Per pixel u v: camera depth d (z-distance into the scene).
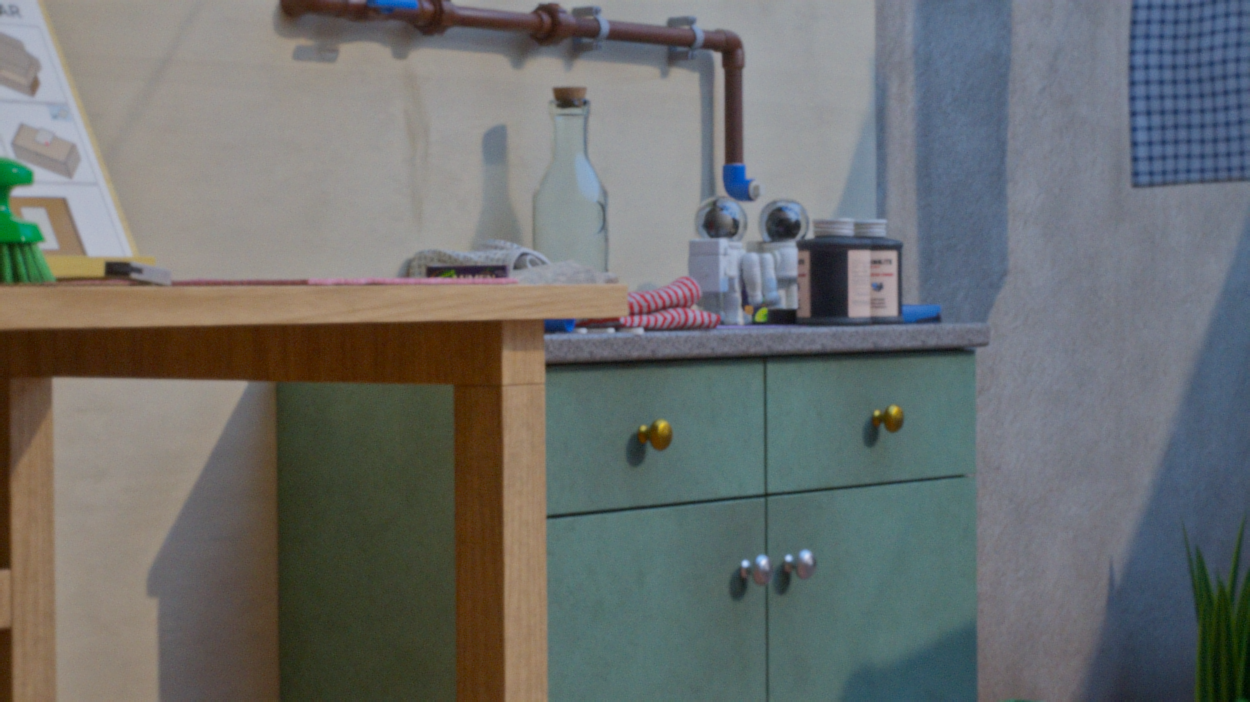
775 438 3.479
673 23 3.852
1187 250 4.933
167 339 2.756
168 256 3.192
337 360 2.625
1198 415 4.966
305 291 2.273
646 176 3.825
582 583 3.208
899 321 3.687
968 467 3.801
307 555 3.290
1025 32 4.536
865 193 4.207
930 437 3.732
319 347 2.638
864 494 3.621
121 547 3.143
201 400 3.230
